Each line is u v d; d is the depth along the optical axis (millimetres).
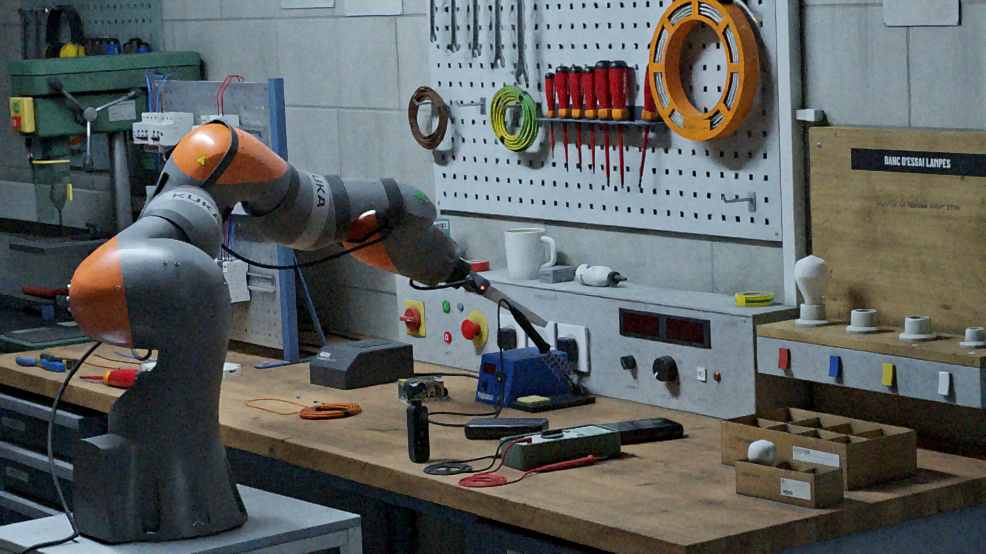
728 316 4023
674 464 3717
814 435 3621
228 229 5008
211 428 3618
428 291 4770
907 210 3807
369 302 5204
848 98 3914
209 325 3573
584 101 4474
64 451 4866
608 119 4378
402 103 5009
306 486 5010
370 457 3879
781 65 3994
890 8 3807
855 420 3653
